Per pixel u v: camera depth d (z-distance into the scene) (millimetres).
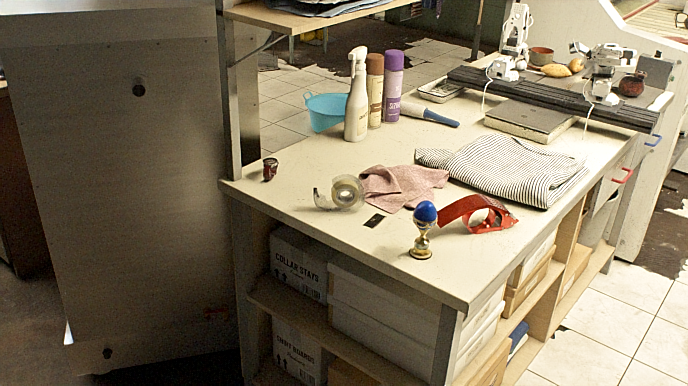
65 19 1521
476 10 6009
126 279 1953
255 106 1787
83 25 1541
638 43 2494
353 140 1877
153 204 1849
